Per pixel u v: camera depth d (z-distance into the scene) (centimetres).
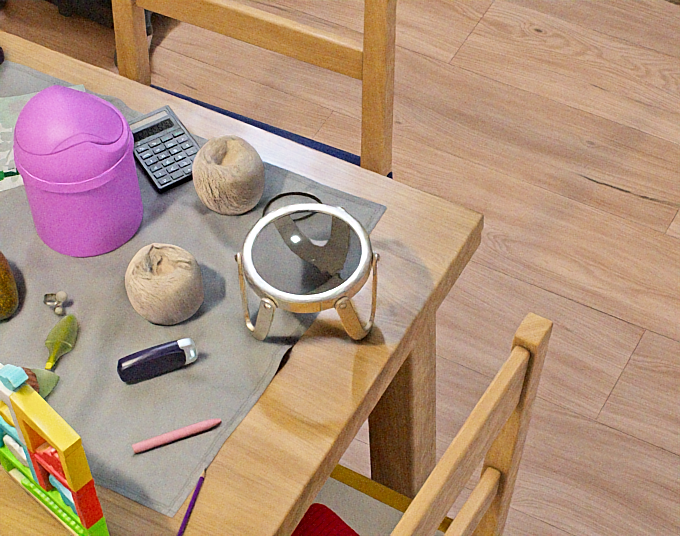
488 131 303.0
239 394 177.9
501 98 307.9
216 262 188.4
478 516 179.8
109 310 184.2
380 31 215.9
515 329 275.9
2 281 182.0
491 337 275.1
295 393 177.8
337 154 236.0
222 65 315.8
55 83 207.3
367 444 263.5
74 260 189.7
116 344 182.5
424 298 184.9
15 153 183.2
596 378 269.4
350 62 222.5
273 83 312.4
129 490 171.2
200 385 178.3
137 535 168.1
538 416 265.3
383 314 183.8
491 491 180.0
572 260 284.2
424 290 185.6
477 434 157.6
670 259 283.5
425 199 193.6
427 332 202.2
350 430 177.1
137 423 176.2
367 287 186.1
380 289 185.9
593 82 309.4
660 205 290.9
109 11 313.4
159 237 191.5
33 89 206.8
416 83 311.0
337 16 322.7
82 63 209.3
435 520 158.3
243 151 190.9
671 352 271.9
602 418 264.6
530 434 263.3
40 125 179.3
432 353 207.1
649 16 319.5
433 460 224.6
